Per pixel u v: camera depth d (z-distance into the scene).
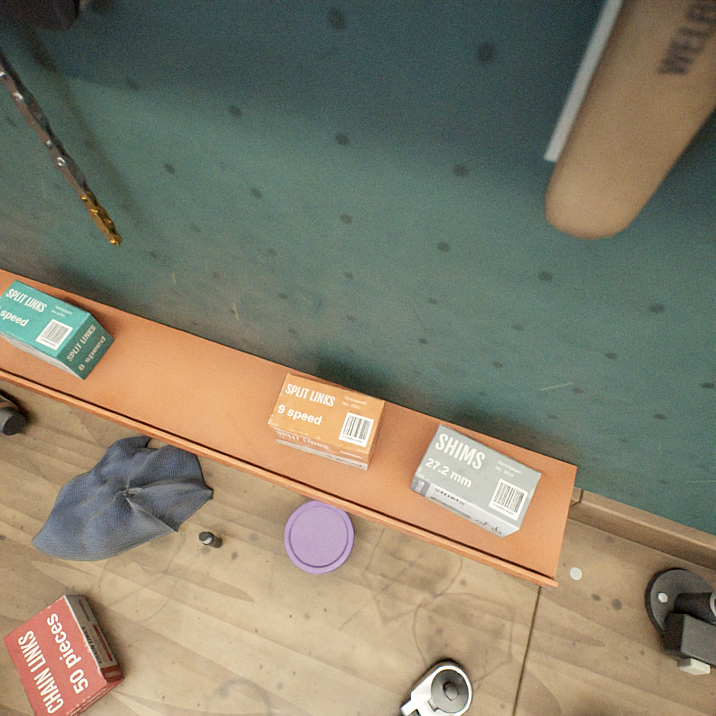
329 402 0.415
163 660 0.514
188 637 0.522
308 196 0.264
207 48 0.208
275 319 0.405
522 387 0.358
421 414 0.462
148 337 0.498
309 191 0.261
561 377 0.328
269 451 0.451
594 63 0.162
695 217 0.196
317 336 0.405
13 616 0.533
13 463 0.598
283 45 0.195
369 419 0.409
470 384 0.382
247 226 0.307
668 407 0.314
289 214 0.283
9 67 0.236
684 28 0.109
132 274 0.429
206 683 0.506
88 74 0.245
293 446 0.446
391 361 0.396
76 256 0.438
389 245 0.275
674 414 0.319
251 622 0.527
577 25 0.154
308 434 0.404
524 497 0.382
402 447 0.450
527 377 0.343
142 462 0.553
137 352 0.492
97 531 0.513
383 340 0.371
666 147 0.133
